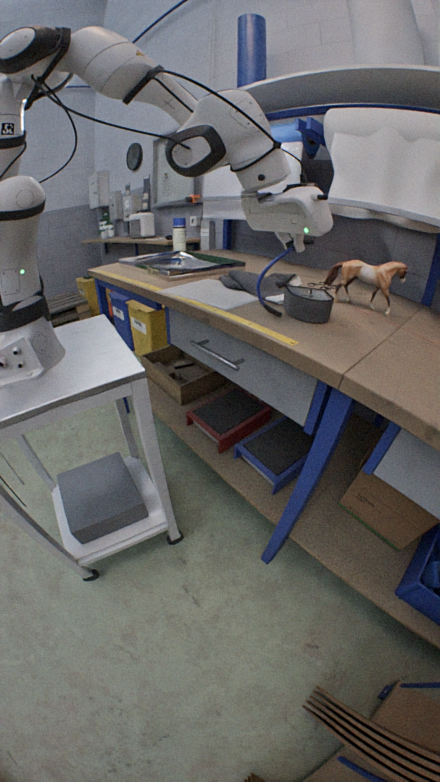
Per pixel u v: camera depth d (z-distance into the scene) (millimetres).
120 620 710
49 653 539
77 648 587
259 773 222
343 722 224
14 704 304
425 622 464
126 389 480
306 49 439
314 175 912
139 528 825
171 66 912
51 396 412
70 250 2861
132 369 480
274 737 351
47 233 2523
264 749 312
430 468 338
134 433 1488
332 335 464
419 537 717
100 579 831
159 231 1992
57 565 844
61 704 380
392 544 699
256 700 484
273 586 844
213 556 950
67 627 645
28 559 834
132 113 1461
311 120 519
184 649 645
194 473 1283
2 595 670
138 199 1953
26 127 1456
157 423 1559
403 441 368
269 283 662
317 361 384
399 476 393
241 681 548
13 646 511
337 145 545
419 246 748
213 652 640
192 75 898
